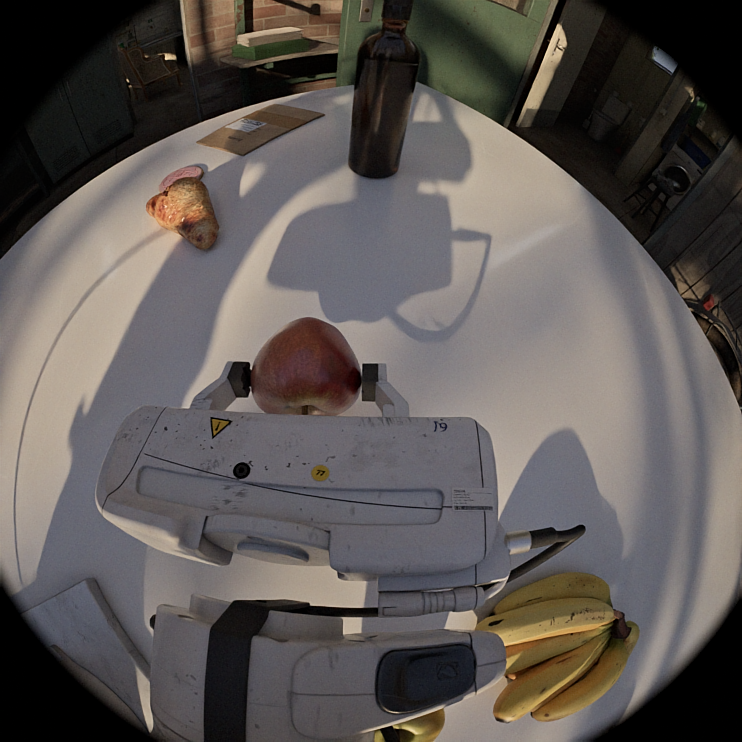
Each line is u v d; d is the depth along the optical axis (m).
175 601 0.181
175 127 1.759
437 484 0.124
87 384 0.240
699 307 0.628
